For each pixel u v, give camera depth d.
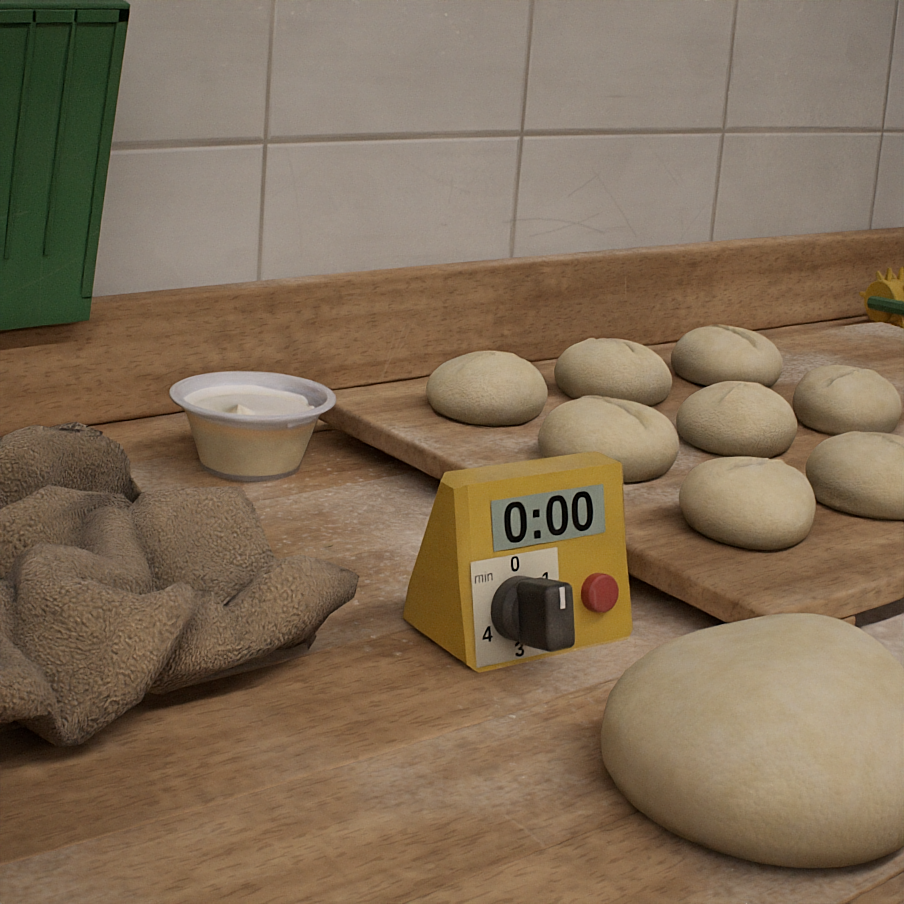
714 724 0.521
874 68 1.301
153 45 0.892
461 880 0.507
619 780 0.552
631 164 1.154
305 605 0.613
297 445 0.844
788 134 1.254
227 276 0.967
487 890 0.501
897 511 0.773
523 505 0.657
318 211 0.996
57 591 0.564
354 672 0.642
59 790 0.536
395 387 0.935
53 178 0.822
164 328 0.921
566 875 0.512
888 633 0.715
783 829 0.505
